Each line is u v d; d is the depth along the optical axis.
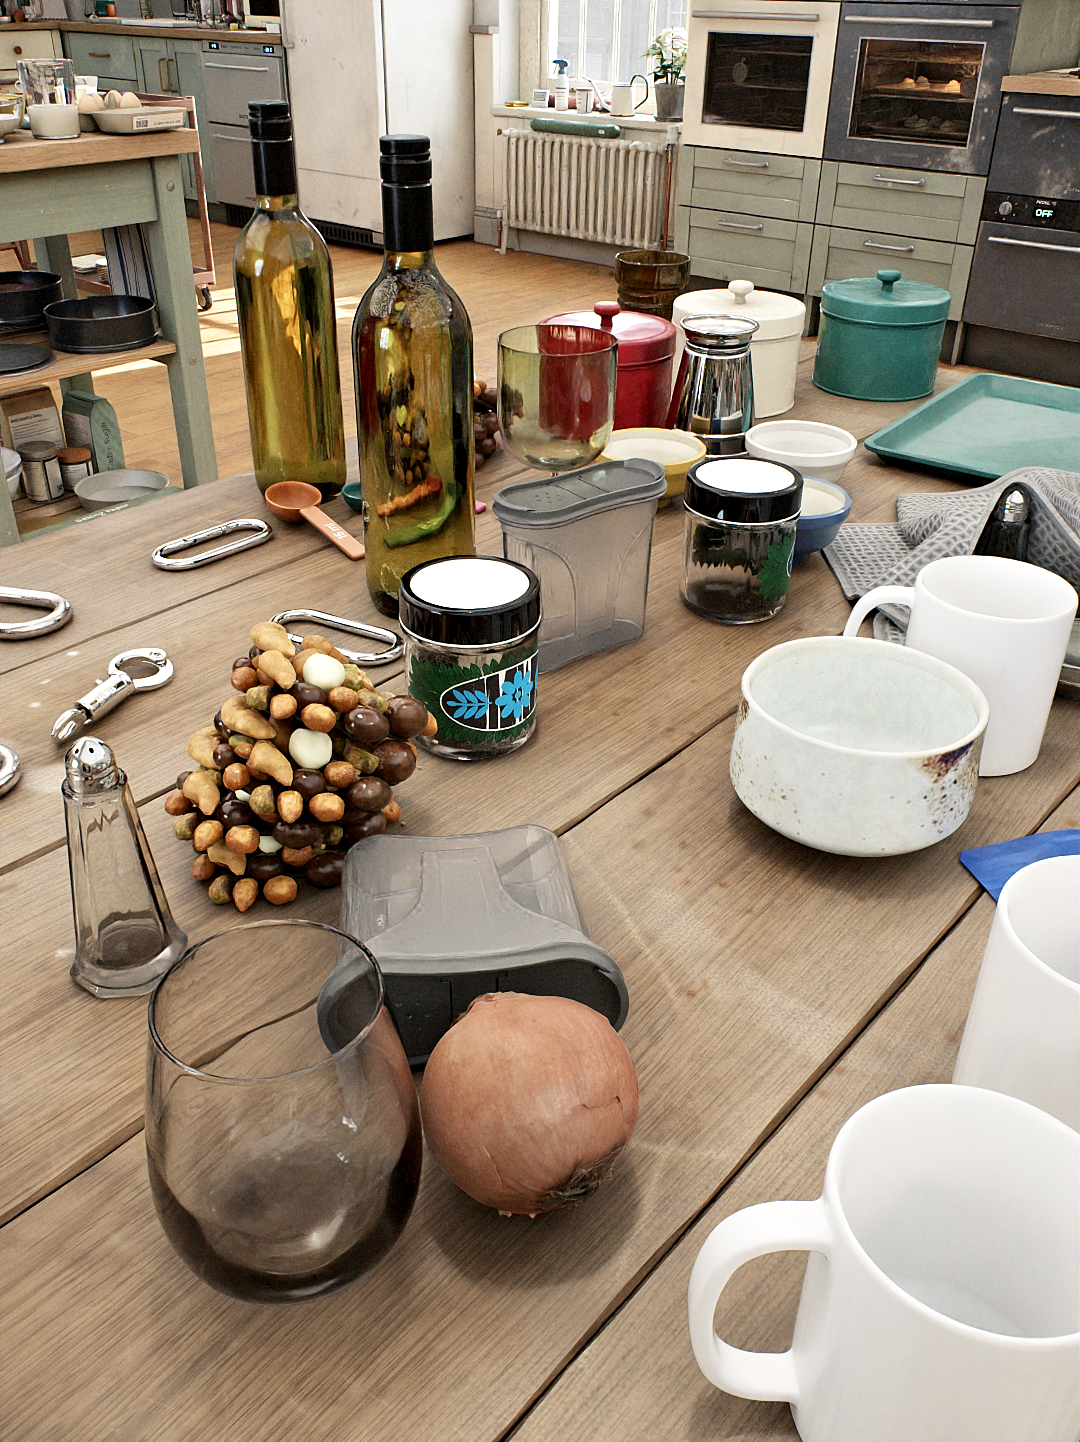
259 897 0.582
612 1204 0.439
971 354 4.313
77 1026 0.510
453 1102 0.403
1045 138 3.839
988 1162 0.370
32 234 2.277
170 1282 0.411
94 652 0.787
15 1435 0.368
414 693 0.673
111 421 2.889
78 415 2.865
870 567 0.902
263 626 0.584
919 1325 0.304
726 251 4.715
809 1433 0.361
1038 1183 0.361
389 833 0.626
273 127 0.873
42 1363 0.387
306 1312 0.403
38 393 2.811
